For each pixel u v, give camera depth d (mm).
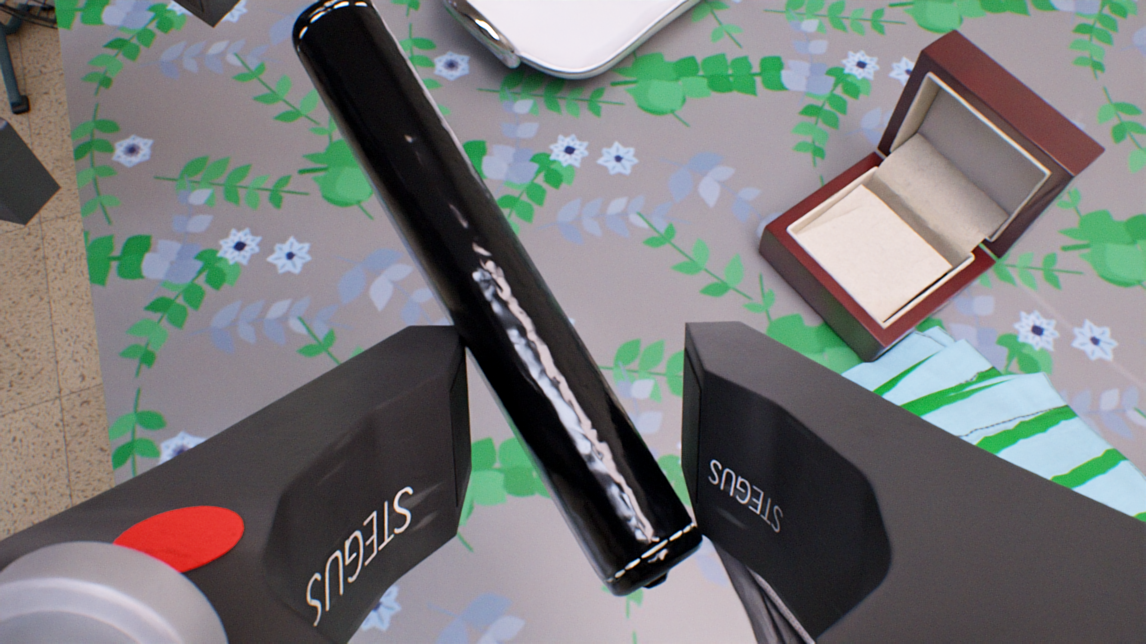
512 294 115
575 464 110
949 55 323
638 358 369
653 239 396
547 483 118
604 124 425
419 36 450
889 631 61
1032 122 309
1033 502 78
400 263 389
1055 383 365
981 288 386
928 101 354
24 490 1106
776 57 446
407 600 324
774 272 389
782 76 440
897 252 369
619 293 383
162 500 80
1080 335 376
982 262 364
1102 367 369
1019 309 381
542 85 436
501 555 332
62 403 1159
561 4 454
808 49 448
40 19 1350
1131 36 454
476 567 330
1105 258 393
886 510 77
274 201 404
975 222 361
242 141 419
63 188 1314
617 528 108
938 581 67
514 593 325
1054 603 64
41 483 1111
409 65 128
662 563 106
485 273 115
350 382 108
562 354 113
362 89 123
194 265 388
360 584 100
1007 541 72
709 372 110
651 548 106
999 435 334
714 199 406
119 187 406
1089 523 75
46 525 76
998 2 464
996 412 340
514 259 118
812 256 364
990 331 376
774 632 314
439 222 117
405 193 120
